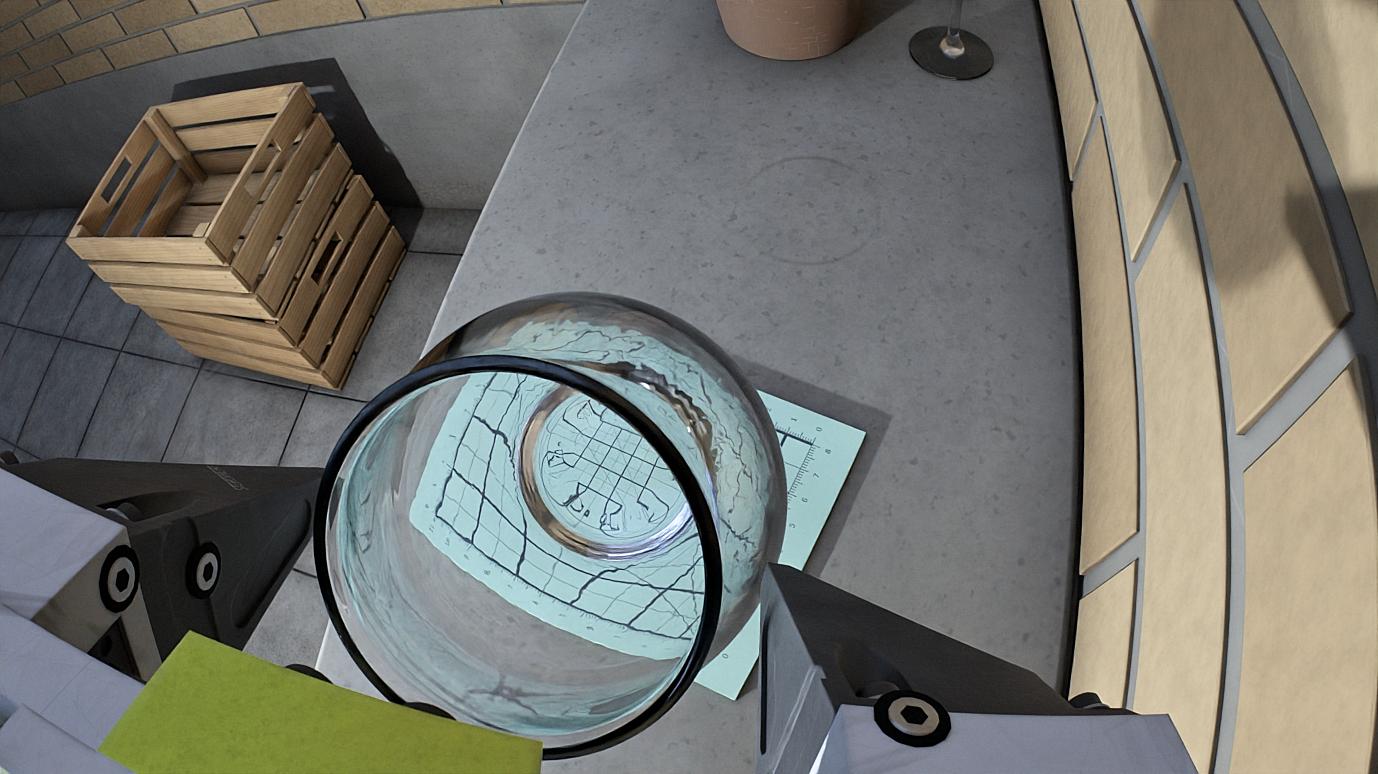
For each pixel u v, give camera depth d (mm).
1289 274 150
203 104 1077
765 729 107
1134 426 270
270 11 1007
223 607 96
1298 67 137
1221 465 184
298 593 1077
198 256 921
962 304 380
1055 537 316
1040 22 496
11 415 1382
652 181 448
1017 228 398
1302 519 131
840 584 324
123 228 1097
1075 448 335
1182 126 226
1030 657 293
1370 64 102
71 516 69
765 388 374
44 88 1239
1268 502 151
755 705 304
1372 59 101
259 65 1124
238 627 102
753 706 303
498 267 434
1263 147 163
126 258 976
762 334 388
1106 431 303
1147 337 264
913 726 68
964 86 455
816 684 85
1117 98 309
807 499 342
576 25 538
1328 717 98
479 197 1357
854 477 346
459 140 1226
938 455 345
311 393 1253
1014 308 375
